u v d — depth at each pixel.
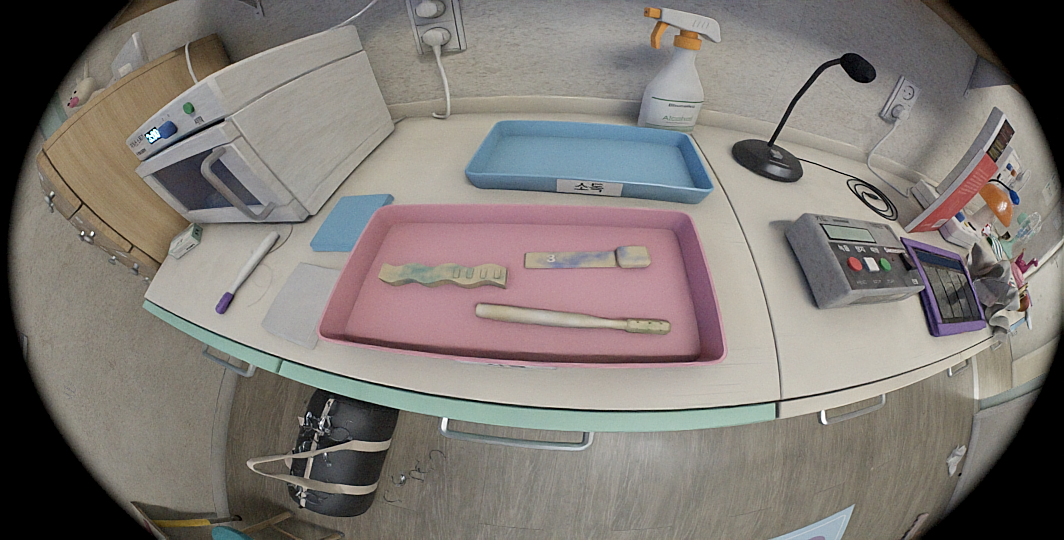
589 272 0.237
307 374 0.189
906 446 0.412
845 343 0.181
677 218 0.250
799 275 0.230
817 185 0.321
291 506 0.467
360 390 0.184
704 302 0.201
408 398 0.182
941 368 0.134
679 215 0.246
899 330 0.177
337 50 0.230
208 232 0.300
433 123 0.429
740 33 0.248
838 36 0.180
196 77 0.213
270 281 0.242
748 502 0.501
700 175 0.293
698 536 0.439
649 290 0.224
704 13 0.233
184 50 0.145
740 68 0.307
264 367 0.189
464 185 0.317
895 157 0.345
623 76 0.366
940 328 0.149
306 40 0.179
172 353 0.523
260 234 0.287
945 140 0.227
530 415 0.176
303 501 0.375
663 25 0.224
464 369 0.193
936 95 0.154
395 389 0.187
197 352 0.636
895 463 0.377
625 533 0.491
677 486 0.594
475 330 0.208
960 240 0.226
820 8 0.146
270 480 0.529
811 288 0.214
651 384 0.182
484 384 0.186
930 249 0.221
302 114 0.231
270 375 0.826
